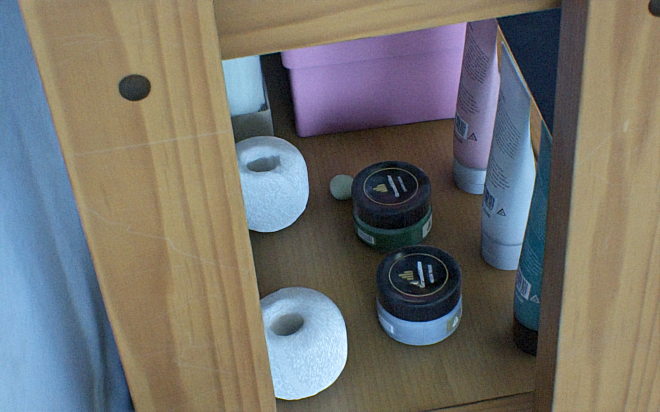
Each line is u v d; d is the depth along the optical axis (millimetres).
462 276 882
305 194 922
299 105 980
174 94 526
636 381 722
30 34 494
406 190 890
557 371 703
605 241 636
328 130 1001
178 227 577
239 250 594
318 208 943
